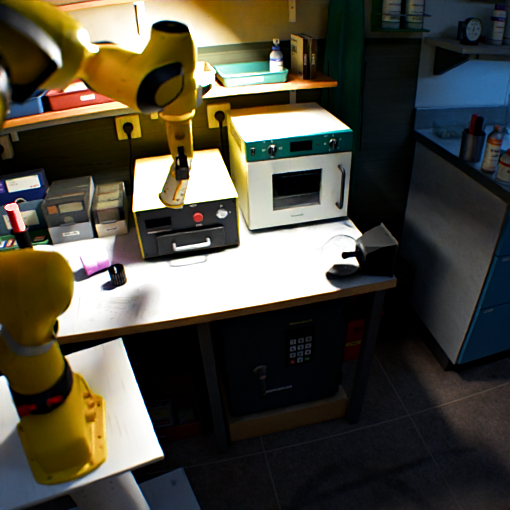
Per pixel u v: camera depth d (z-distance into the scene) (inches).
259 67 57.56
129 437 30.20
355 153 67.30
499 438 58.41
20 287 22.45
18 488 26.41
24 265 22.84
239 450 60.68
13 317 23.09
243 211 56.61
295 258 49.48
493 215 52.73
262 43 56.91
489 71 65.61
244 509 53.03
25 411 26.13
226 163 65.83
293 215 53.75
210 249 51.76
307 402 61.86
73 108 48.20
